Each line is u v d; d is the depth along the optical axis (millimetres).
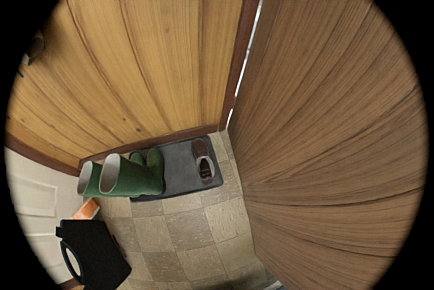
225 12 138
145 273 219
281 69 169
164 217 426
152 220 405
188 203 481
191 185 524
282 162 226
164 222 413
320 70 88
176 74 287
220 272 296
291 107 175
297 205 169
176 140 637
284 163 218
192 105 444
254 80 286
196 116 520
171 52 214
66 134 190
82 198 310
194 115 508
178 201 479
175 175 539
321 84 96
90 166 196
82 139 284
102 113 264
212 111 522
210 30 184
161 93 331
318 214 110
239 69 321
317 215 111
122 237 305
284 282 110
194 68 289
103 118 284
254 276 275
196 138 654
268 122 265
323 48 64
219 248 375
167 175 532
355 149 61
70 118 167
